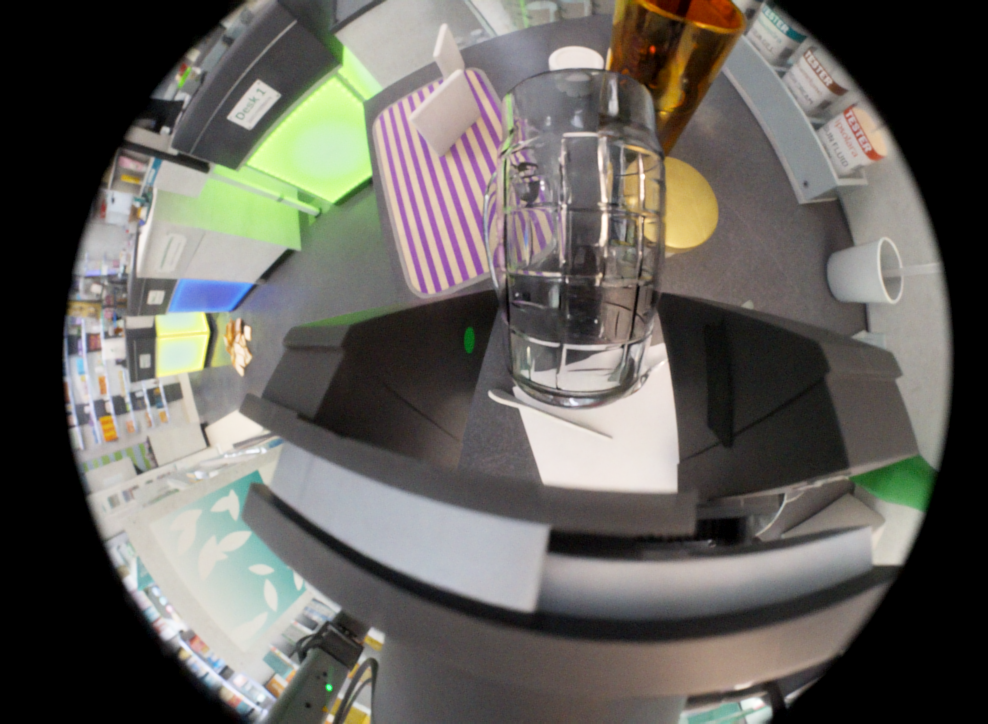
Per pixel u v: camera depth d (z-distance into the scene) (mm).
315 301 1327
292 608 516
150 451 1268
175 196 460
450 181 185
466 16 381
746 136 126
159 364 1211
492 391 189
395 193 195
